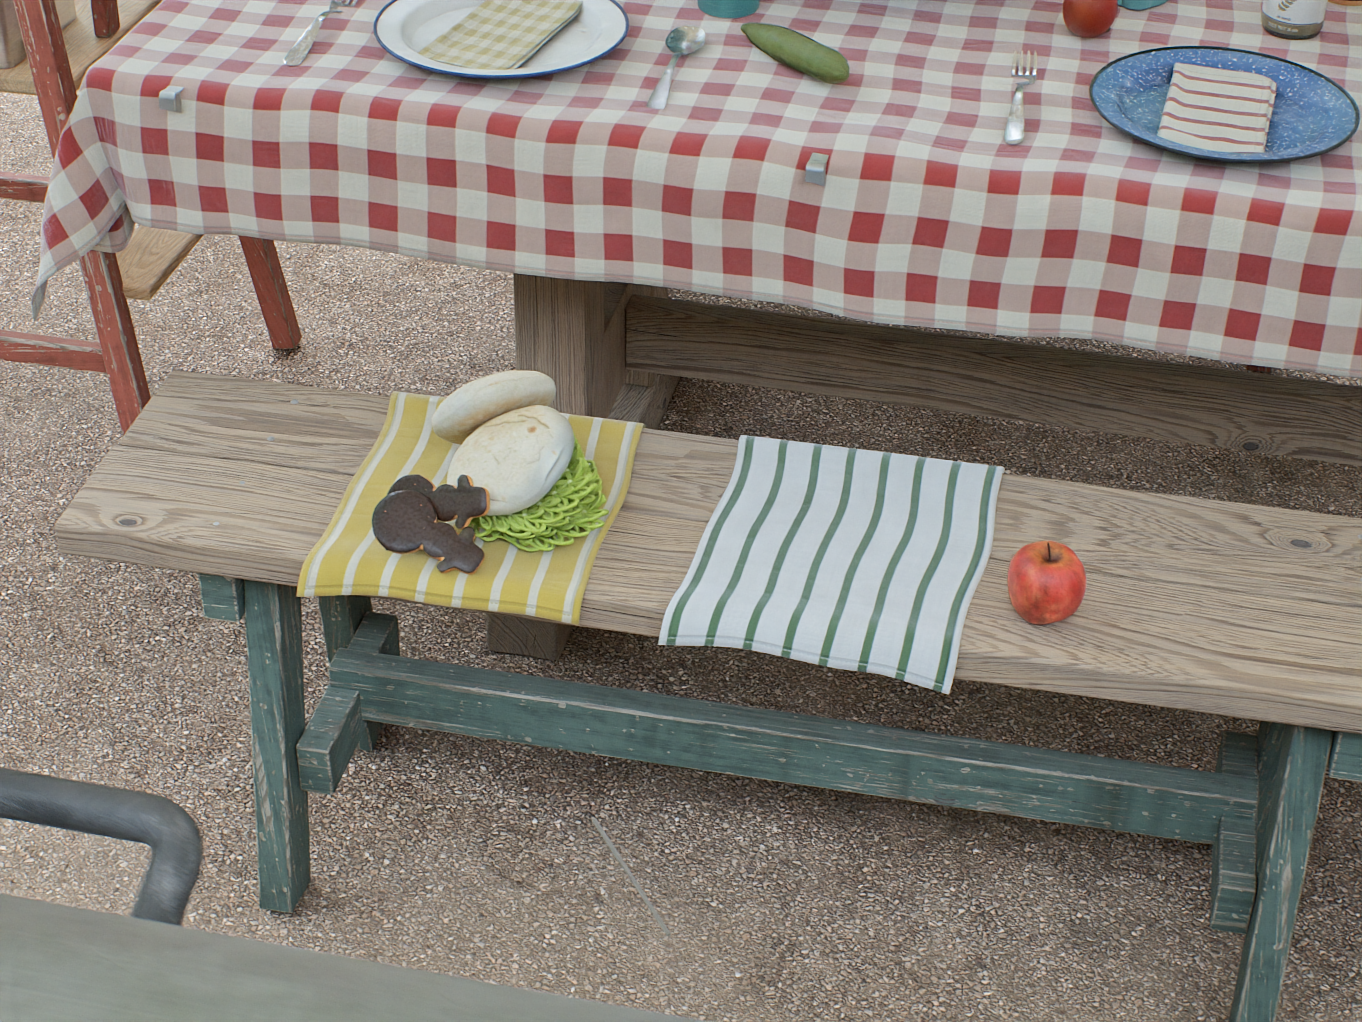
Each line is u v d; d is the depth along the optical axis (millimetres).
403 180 2267
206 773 2572
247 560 2152
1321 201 2103
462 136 2230
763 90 2287
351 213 2299
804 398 3230
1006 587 2119
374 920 2391
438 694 2370
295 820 2354
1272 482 3079
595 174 2216
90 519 2183
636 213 2228
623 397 3065
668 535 2177
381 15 2373
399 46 2314
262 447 2289
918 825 2523
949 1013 2299
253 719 2284
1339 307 2128
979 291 2196
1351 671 2026
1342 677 2019
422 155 2247
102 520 2182
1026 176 2139
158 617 2801
